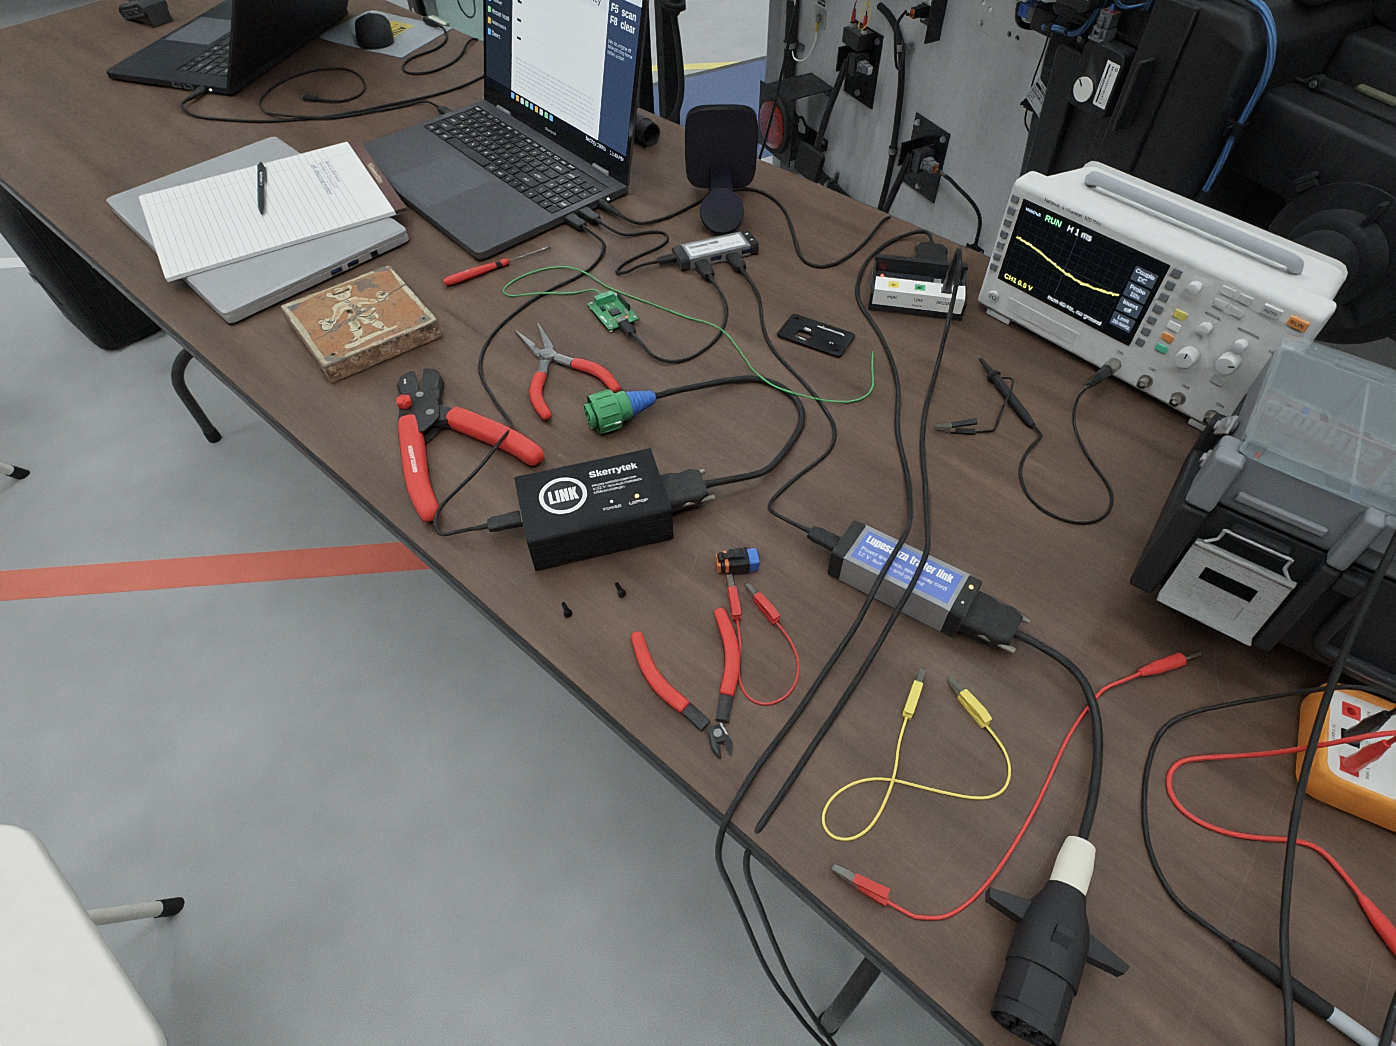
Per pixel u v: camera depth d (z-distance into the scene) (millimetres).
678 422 836
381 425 836
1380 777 568
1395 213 836
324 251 997
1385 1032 484
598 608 696
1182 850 568
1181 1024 503
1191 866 561
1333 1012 497
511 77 1196
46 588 1605
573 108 1121
